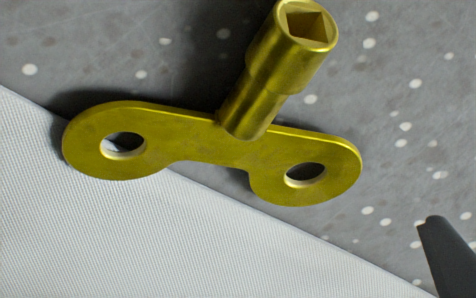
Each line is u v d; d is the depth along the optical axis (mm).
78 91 178
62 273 206
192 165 193
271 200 199
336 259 216
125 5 167
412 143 198
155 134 181
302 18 170
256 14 172
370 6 175
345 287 222
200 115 180
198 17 171
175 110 179
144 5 168
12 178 187
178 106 183
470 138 200
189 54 176
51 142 182
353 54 181
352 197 206
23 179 187
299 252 212
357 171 196
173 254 207
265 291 219
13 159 184
